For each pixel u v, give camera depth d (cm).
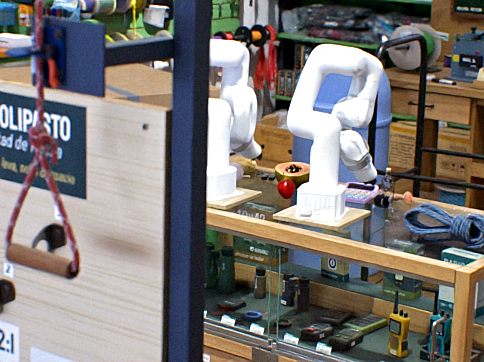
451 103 599.8
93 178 193.2
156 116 183.2
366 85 356.1
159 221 186.4
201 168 184.1
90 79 171.0
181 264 186.5
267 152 837.7
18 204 180.9
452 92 596.4
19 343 210.4
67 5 719.2
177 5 178.6
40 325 206.5
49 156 198.3
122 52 171.8
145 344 192.5
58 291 202.4
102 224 193.7
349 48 351.9
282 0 909.7
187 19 177.9
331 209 348.1
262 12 898.8
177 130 182.6
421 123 508.1
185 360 189.4
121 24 782.1
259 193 377.4
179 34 179.3
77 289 199.6
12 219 182.5
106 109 189.1
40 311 205.9
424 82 504.2
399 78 617.0
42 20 172.8
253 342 359.4
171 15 806.5
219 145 367.9
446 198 632.1
